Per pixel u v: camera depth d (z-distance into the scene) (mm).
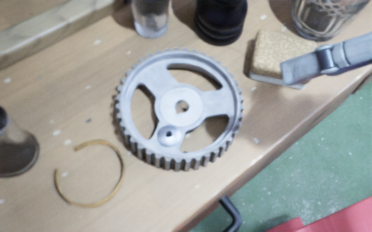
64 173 433
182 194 447
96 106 462
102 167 442
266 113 496
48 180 429
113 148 449
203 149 445
